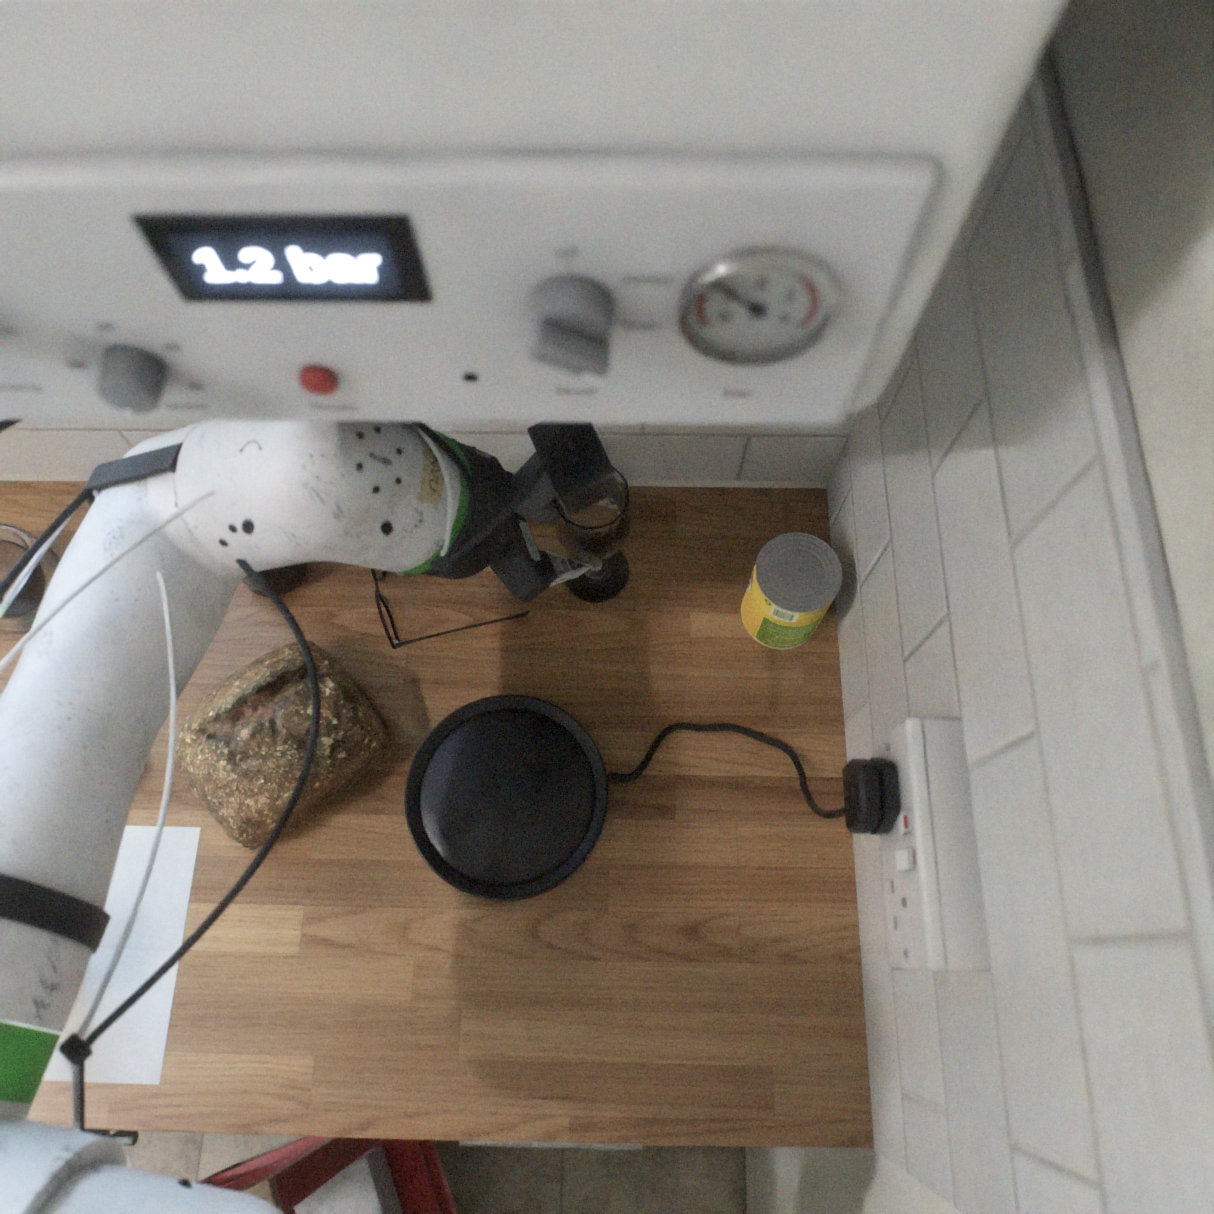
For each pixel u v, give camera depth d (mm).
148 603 557
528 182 254
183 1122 746
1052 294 448
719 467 924
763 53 226
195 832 828
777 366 330
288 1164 920
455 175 253
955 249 582
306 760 533
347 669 883
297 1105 750
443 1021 772
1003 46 223
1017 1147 472
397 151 255
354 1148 1082
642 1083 754
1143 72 383
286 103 242
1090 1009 402
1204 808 330
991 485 522
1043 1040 446
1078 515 420
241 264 282
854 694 824
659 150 254
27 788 490
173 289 296
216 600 599
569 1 214
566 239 273
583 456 677
